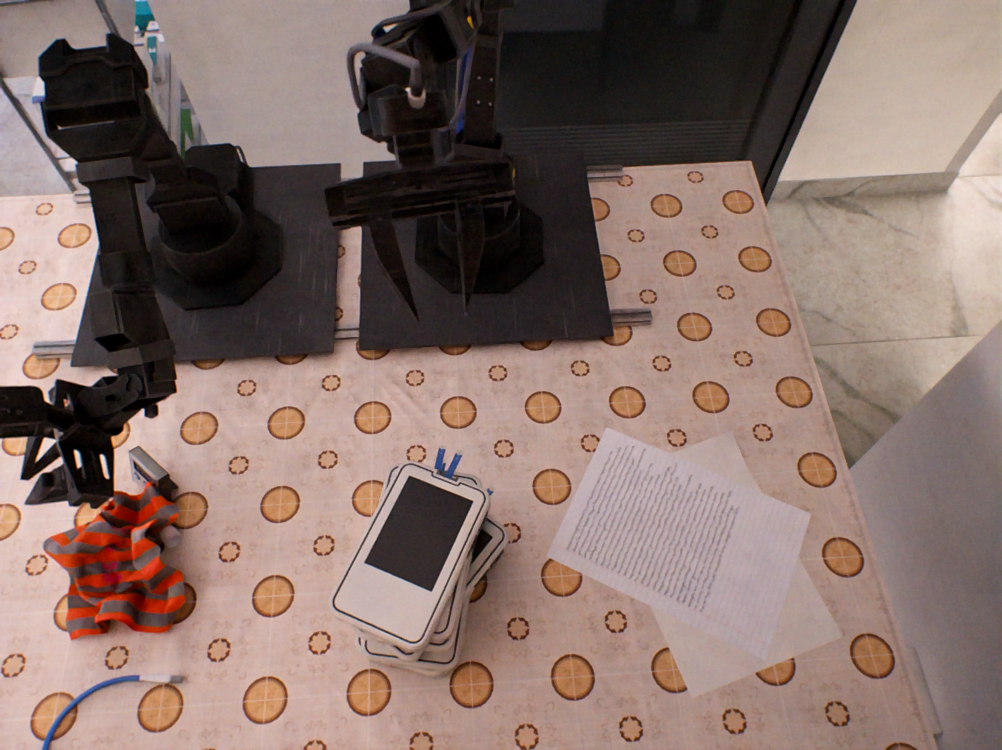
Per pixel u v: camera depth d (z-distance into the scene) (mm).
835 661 952
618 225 1295
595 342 1181
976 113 2221
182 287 1186
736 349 1175
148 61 2059
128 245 809
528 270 1204
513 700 929
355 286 1232
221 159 1258
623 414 1120
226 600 987
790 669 947
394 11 1811
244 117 2045
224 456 1085
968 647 1306
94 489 815
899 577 1506
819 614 979
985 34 1989
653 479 1069
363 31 1851
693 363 1163
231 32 1829
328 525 1036
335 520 1039
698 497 1056
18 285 1231
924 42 1996
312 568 1007
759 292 1228
